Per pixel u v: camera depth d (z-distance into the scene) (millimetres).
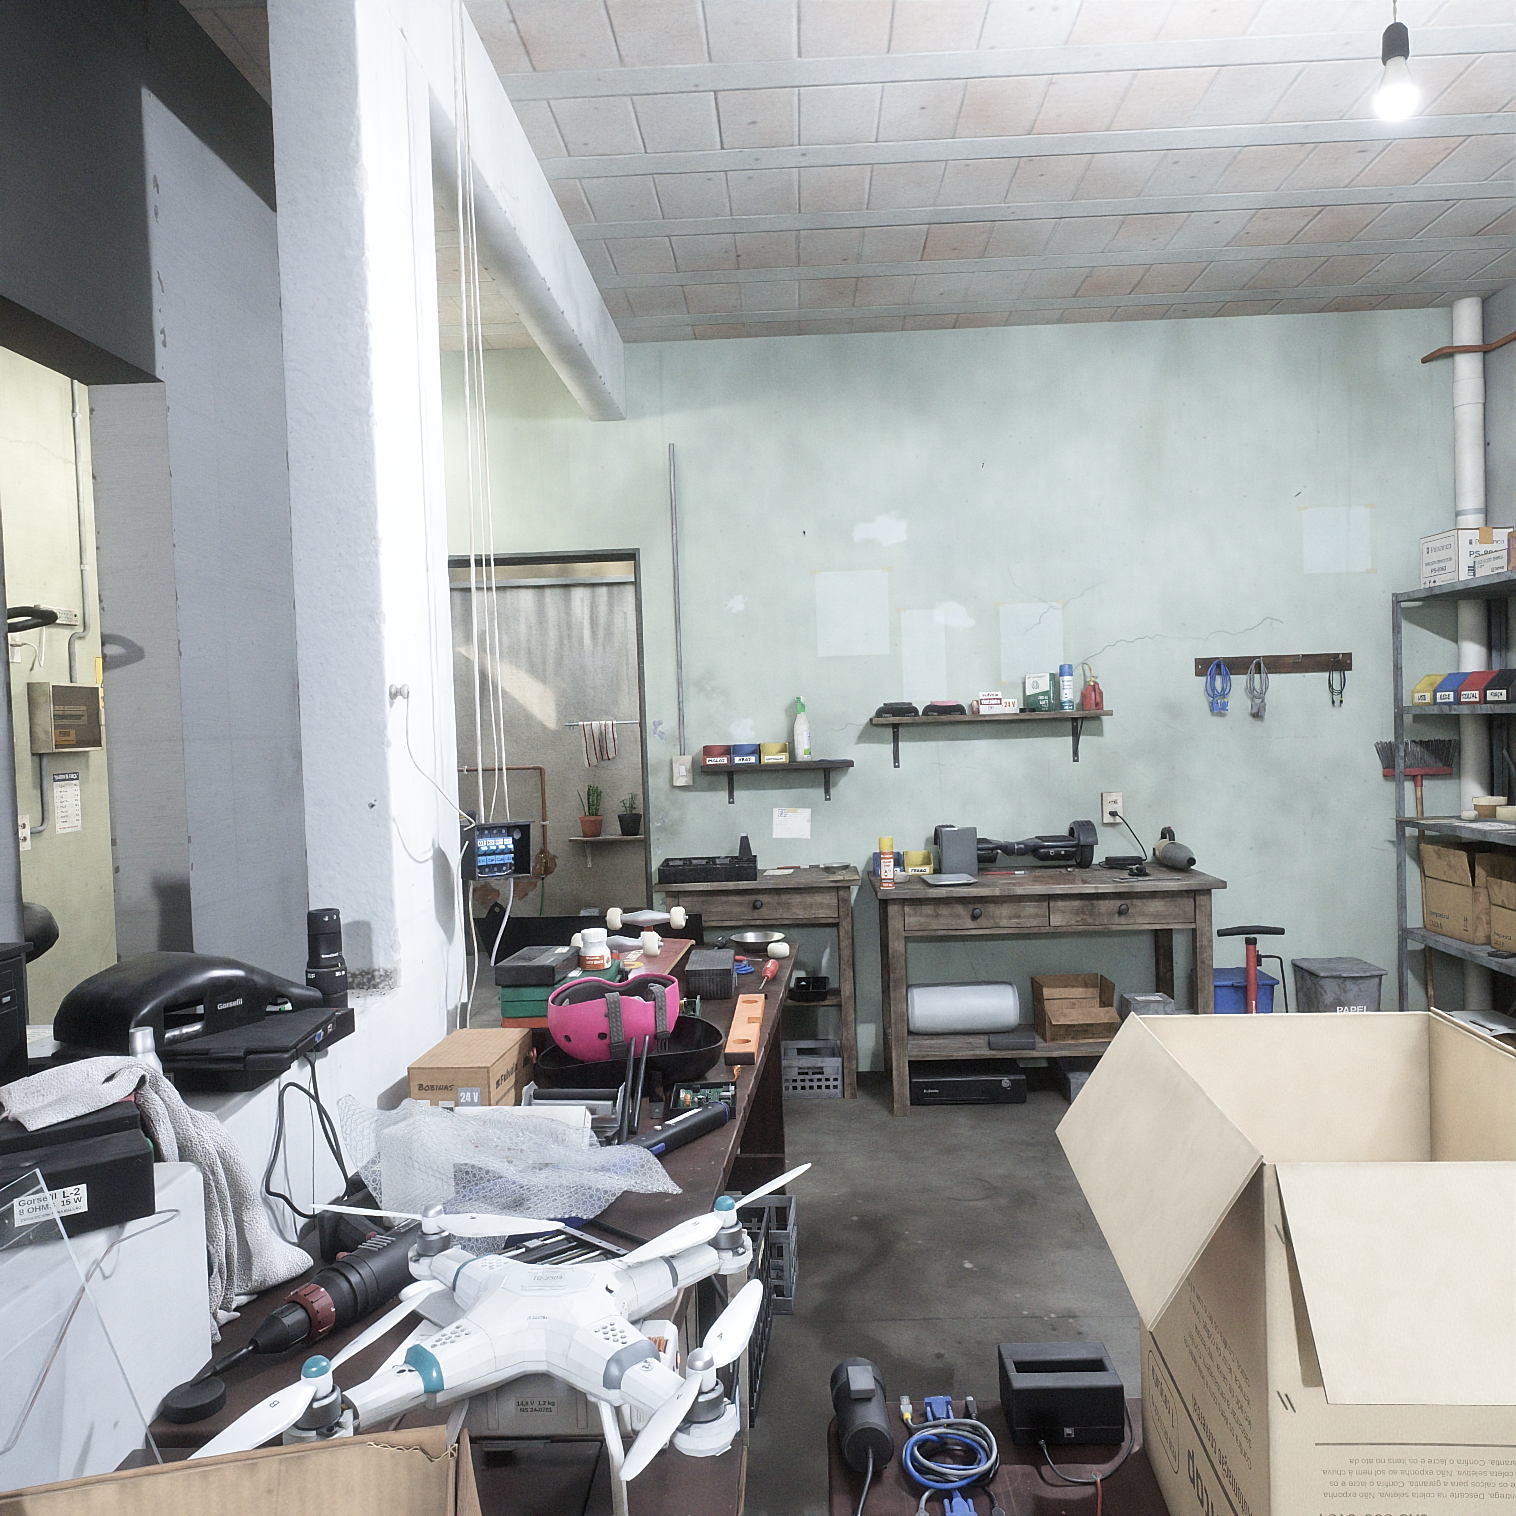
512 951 3260
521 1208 1489
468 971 7066
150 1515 583
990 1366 2602
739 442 4737
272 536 2800
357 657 1885
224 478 2573
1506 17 2670
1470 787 4609
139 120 2279
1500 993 4574
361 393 1872
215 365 2549
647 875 5023
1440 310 4646
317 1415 764
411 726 1999
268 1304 1259
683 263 3935
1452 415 4657
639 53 2695
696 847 4793
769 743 4757
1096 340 4686
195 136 2495
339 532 1880
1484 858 4188
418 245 2126
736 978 2577
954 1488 1317
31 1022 4052
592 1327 845
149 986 1347
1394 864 4719
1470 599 4516
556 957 2183
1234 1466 1031
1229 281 4278
